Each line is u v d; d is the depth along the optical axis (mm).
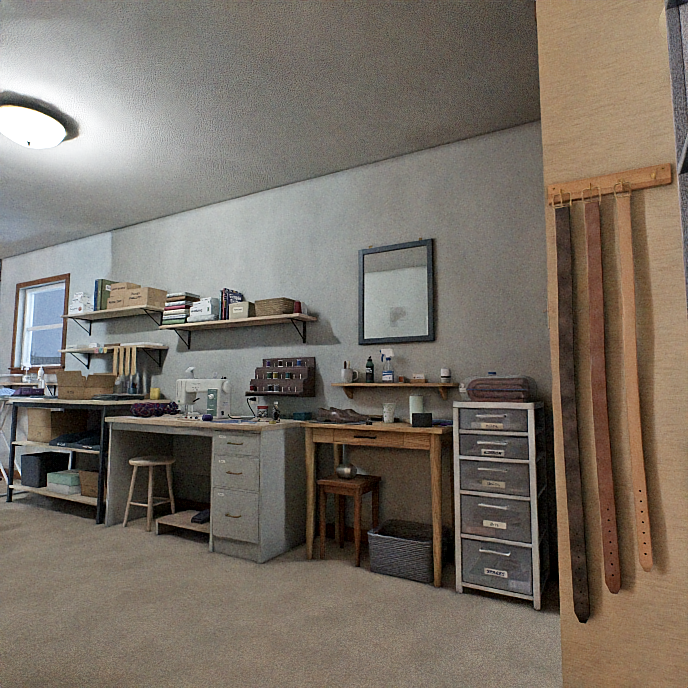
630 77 1164
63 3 1815
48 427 3858
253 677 1555
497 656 1682
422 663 1638
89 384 3675
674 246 1090
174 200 3739
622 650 1073
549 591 2226
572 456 1127
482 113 2542
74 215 4068
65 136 2722
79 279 4657
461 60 2130
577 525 1104
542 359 2496
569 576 1139
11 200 3741
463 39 2001
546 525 2357
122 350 3852
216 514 2747
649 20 1153
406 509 2796
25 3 1814
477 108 2496
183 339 3854
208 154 3001
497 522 2144
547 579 2353
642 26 1160
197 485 3642
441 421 2631
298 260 3344
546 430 2457
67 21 1906
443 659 1663
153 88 2337
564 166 1223
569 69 1237
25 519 3402
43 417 3892
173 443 3747
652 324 1099
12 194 3624
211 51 2079
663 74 1129
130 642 1764
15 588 2230
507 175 2667
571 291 1149
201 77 2254
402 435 2426
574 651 1120
